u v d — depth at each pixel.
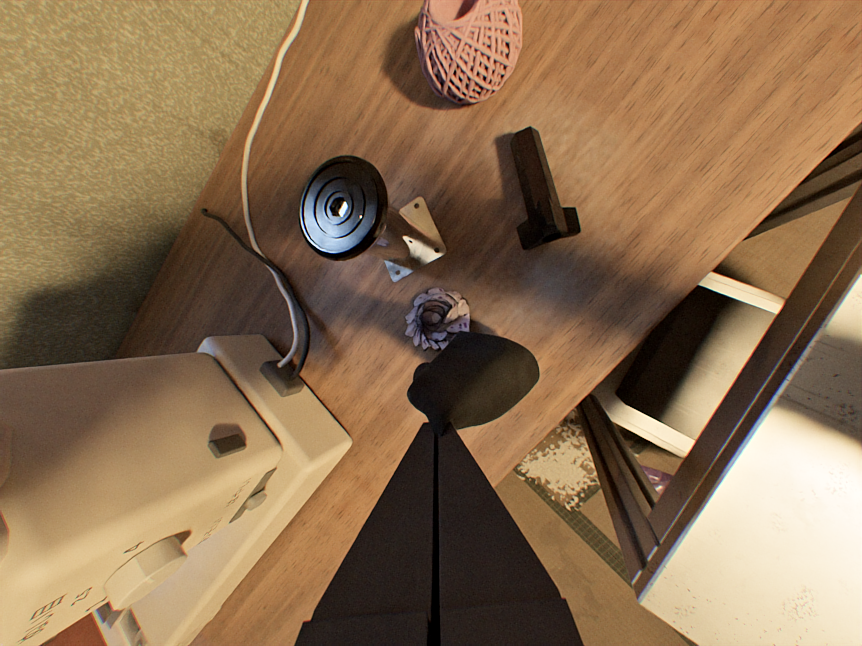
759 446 0.200
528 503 0.958
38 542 0.139
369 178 0.205
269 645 0.368
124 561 0.175
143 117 0.339
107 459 0.177
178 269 0.428
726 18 0.223
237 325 0.388
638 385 0.643
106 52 0.291
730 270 0.793
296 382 0.312
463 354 0.192
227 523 0.262
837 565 0.187
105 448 0.181
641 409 0.641
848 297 0.186
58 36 0.267
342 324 0.335
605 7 0.250
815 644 0.190
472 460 0.105
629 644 0.864
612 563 0.879
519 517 0.967
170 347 0.433
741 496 0.203
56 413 0.179
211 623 0.401
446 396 0.139
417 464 0.106
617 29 0.247
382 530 0.081
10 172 0.297
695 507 0.215
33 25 0.255
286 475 0.265
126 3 0.281
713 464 0.219
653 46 0.238
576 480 0.908
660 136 0.237
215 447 0.214
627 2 0.245
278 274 0.355
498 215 0.278
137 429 0.199
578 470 0.906
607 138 0.249
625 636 0.868
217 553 0.293
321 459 0.274
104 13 0.276
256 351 0.330
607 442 0.431
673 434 0.706
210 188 0.407
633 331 0.242
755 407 0.208
